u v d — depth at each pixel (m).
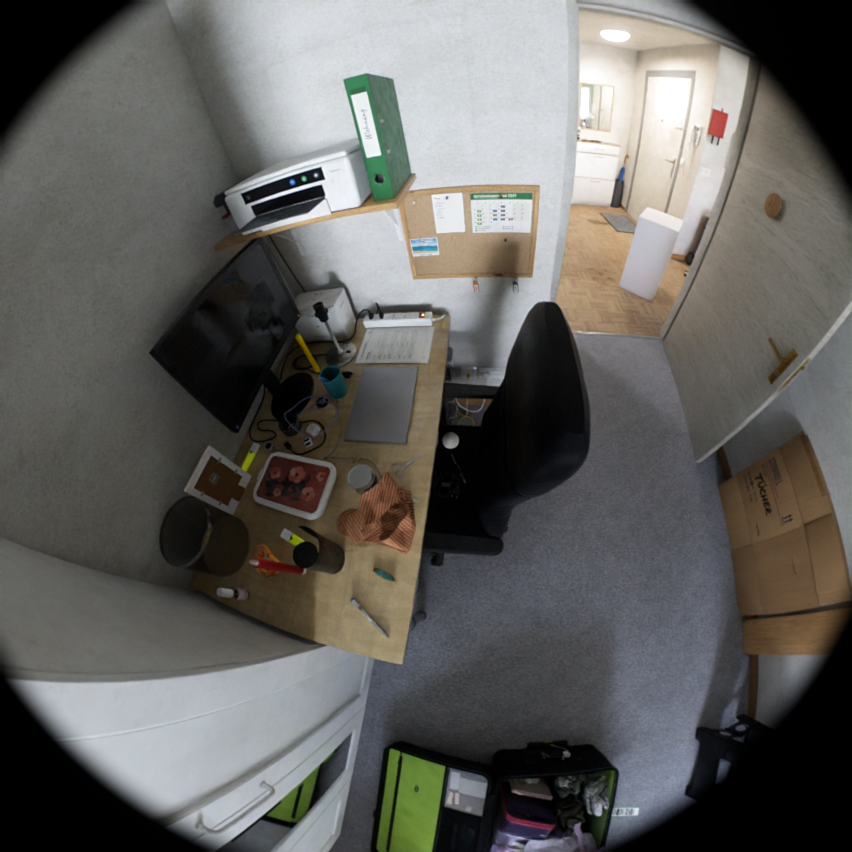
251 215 0.678
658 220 1.697
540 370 0.543
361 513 0.799
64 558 0.376
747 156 0.641
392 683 1.024
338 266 1.186
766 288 0.754
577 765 0.541
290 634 0.673
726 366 1.095
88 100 0.260
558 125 0.606
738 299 0.967
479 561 1.313
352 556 0.746
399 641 0.599
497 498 0.716
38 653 0.106
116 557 0.518
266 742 0.363
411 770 0.693
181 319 0.606
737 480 1.045
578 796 0.479
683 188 1.975
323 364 1.210
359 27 0.441
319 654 0.622
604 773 0.500
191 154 0.636
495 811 0.461
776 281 0.684
